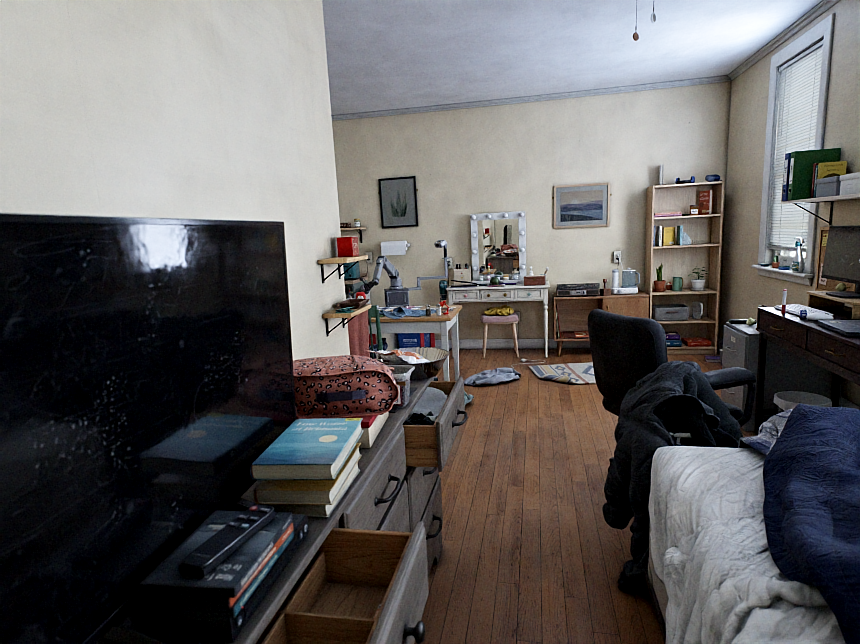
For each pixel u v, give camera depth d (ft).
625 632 5.967
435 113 19.002
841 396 11.179
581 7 11.017
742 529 3.848
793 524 3.351
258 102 5.942
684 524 4.339
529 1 10.578
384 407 4.596
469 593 6.701
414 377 6.347
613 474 6.621
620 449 6.441
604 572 6.982
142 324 2.457
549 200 18.784
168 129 4.487
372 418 4.497
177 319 2.714
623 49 13.845
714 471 4.810
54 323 1.988
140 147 4.170
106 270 2.238
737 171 16.651
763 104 14.768
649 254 17.716
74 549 2.096
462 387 6.872
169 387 2.656
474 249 19.287
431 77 15.384
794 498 3.699
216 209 5.126
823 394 10.924
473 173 19.112
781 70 13.825
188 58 4.769
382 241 20.175
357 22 11.170
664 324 18.671
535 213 18.950
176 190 4.568
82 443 2.123
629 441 6.251
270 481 3.434
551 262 19.139
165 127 4.452
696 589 3.693
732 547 3.679
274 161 6.275
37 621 1.943
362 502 4.070
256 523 2.722
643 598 6.482
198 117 4.886
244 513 2.822
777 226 14.134
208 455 3.009
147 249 2.487
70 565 2.079
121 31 4.015
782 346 9.877
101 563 2.234
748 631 2.991
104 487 2.242
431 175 19.403
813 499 3.633
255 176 5.846
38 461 1.930
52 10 3.459
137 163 4.135
